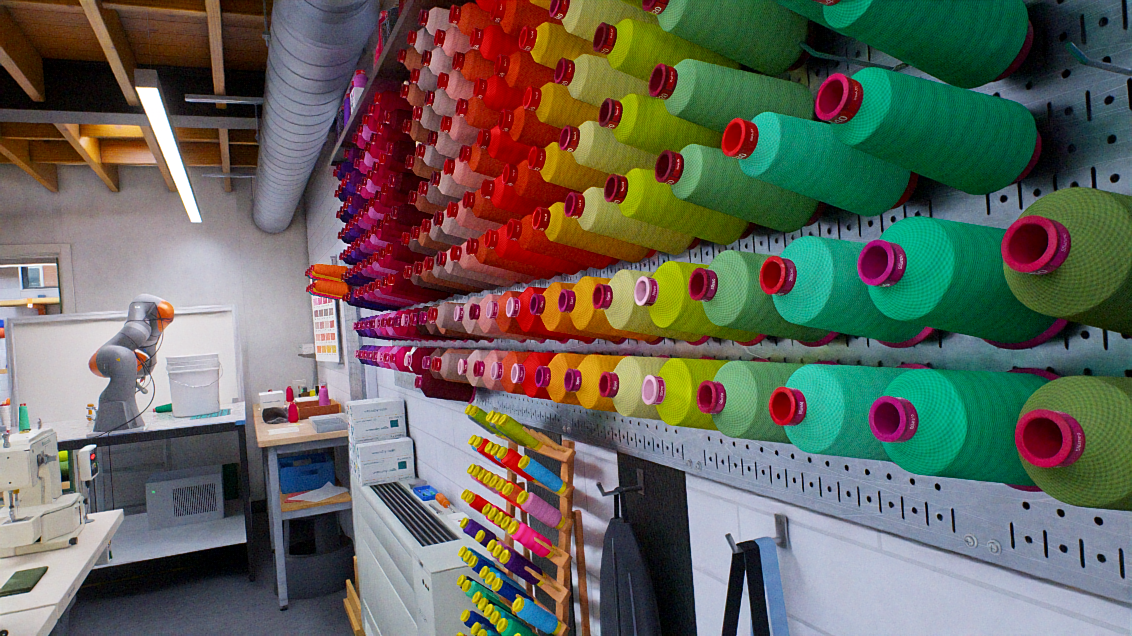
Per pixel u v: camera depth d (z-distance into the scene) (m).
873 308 0.570
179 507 4.578
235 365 5.288
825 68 0.701
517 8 1.011
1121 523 0.490
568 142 0.827
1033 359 0.537
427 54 1.384
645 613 1.043
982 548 0.585
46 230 5.229
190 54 3.447
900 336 0.602
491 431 1.482
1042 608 0.567
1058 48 0.506
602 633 1.153
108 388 3.917
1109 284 0.372
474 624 1.366
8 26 2.854
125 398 3.949
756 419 0.647
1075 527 0.517
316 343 4.645
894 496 0.661
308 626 3.426
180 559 4.643
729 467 0.888
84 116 3.481
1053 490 0.401
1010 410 0.475
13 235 5.150
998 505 0.570
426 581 1.662
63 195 5.275
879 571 0.711
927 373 0.485
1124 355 0.481
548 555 1.222
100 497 5.204
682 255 0.947
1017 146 0.490
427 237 1.571
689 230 0.772
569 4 0.831
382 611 2.309
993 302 0.476
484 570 1.338
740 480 0.868
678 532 1.041
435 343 2.182
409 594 1.884
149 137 4.060
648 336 0.970
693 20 0.651
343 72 2.387
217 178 5.680
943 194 0.595
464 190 1.398
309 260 5.899
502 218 1.218
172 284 5.537
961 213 0.581
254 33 3.263
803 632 0.816
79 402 4.904
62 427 4.416
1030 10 0.521
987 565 0.605
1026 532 0.550
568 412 1.317
